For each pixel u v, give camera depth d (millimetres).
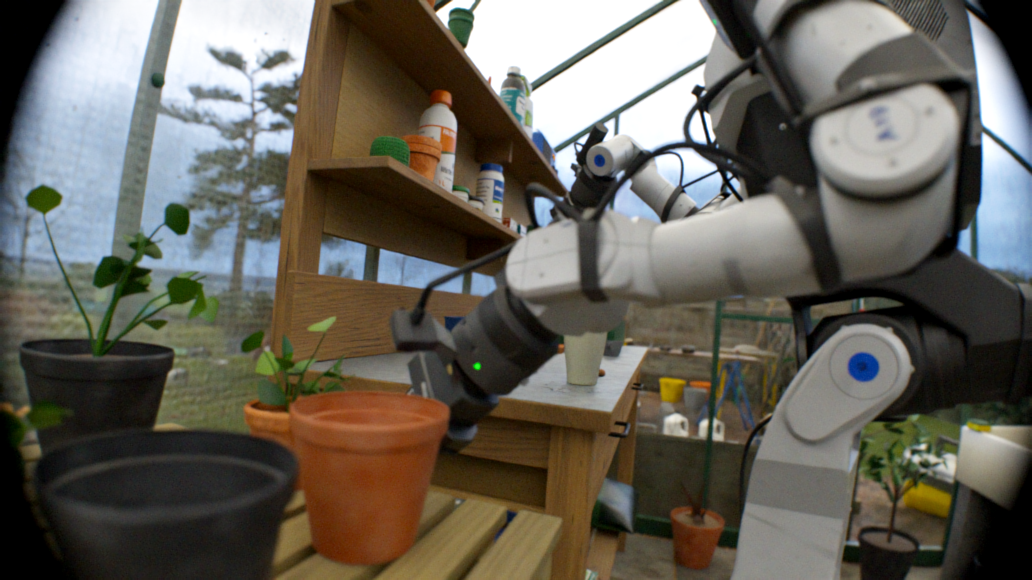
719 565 1843
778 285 301
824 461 463
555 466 648
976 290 396
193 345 9573
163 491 255
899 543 1601
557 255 377
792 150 481
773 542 511
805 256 281
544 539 412
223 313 14877
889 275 307
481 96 1186
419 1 809
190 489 263
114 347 481
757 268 301
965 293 403
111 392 380
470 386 450
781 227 288
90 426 370
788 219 286
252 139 19544
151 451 256
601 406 642
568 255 369
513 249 414
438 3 1201
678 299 353
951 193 252
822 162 259
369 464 329
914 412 447
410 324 404
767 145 497
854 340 449
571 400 669
